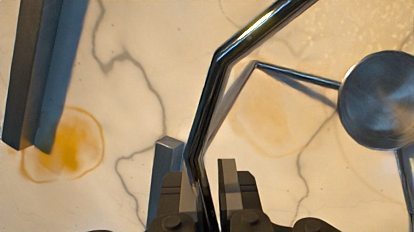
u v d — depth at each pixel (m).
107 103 0.272
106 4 0.234
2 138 0.288
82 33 0.247
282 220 0.297
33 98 0.270
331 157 0.259
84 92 0.270
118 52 0.249
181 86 0.253
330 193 0.275
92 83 0.265
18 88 0.261
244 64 0.237
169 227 0.092
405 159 0.250
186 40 0.236
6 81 0.278
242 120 0.258
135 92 0.262
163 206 0.108
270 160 0.270
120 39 0.244
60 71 0.265
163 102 0.262
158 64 0.248
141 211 0.322
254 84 0.242
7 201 0.349
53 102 0.280
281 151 0.265
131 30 0.239
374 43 0.215
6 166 0.325
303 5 0.077
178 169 0.286
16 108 0.271
